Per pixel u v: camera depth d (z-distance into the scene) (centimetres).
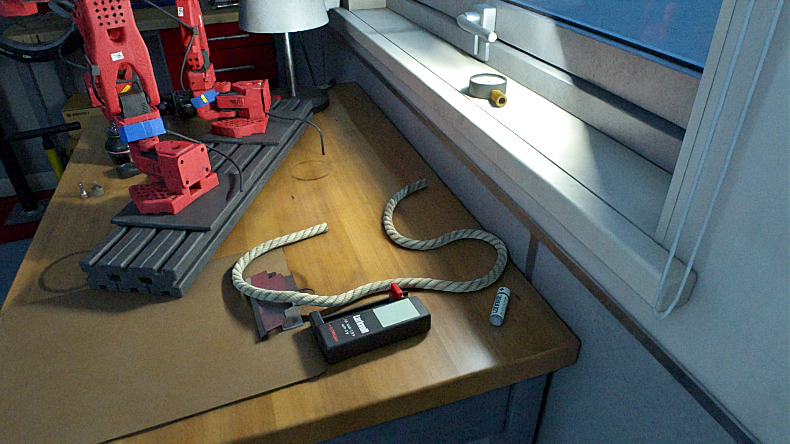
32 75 192.2
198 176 64.8
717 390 36.2
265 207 74.4
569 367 55.1
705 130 33.2
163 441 42.6
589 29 59.2
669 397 40.9
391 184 79.4
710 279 35.1
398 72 82.8
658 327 41.0
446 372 48.4
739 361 33.9
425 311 52.1
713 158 33.0
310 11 94.0
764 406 32.5
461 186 74.3
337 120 101.9
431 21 96.3
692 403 38.6
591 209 43.2
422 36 95.2
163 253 57.8
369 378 48.0
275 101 99.2
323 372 48.4
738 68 30.0
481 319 54.3
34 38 182.5
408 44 90.4
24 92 241.7
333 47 142.3
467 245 65.6
